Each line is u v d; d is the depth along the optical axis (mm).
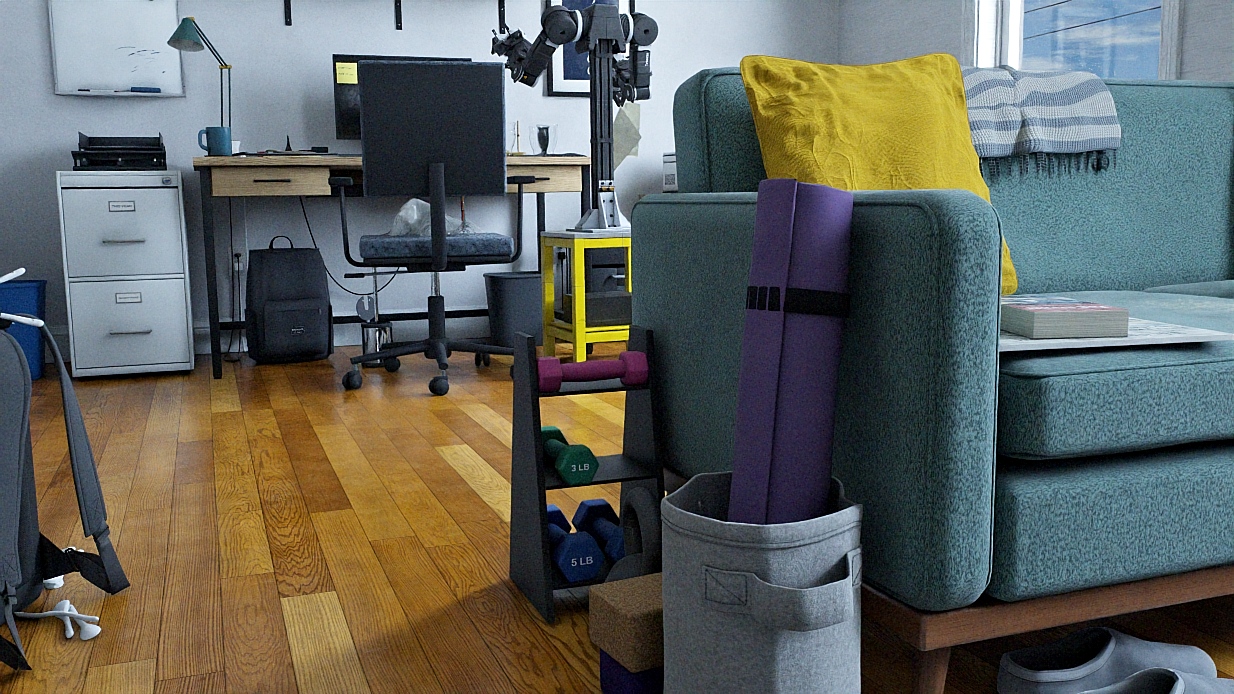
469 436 2788
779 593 1004
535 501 1580
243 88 4291
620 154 4246
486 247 3425
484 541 1937
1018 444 1110
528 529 1626
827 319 1106
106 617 1606
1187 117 2046
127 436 2843
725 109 1731
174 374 3848
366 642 1503
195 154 4259
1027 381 1107
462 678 1387
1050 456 1117
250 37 4278
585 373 1599
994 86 1878
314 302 4055
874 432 1145
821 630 1063
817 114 1601
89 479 1657
